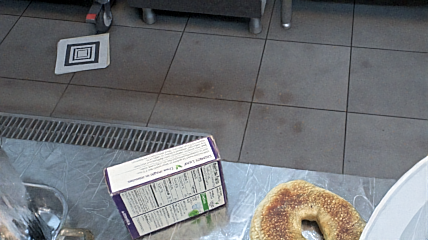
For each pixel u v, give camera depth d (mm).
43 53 1730
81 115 1554
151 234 432
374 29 1801
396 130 1508
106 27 1774
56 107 1575
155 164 391
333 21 1832
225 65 1690
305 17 1847
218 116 1548
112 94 1609
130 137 1505
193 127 1521
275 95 1602
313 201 423
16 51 1737
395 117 1540
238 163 477
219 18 1847
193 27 1815
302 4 1896
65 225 431
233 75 1660
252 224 410
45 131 1522
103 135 1507
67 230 407
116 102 1587
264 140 1487
